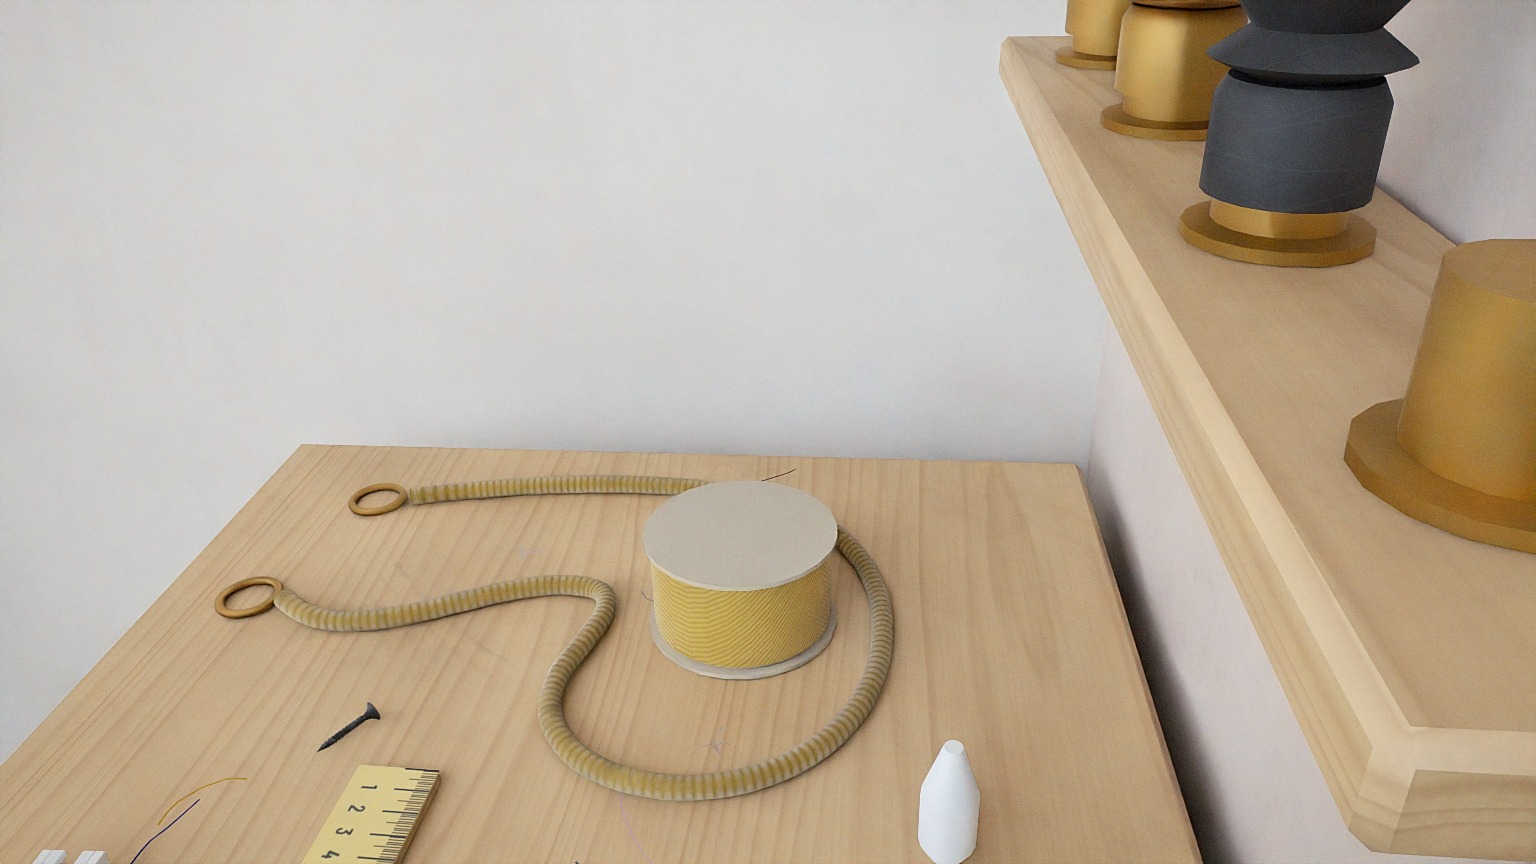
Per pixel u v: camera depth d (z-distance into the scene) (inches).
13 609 31.28
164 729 17.29
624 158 23.82
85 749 16.95
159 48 23.64
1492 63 9.46
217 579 20.73
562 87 23.25
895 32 22.16
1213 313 8.48
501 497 23.04
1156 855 14.78
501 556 21.17
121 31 23.55
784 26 22.30
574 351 26.03
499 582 19.87
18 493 29.40
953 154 23.16
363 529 22.10
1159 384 8.27
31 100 24.42
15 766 16.68
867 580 19.74
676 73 22.91
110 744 17.03
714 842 15.12
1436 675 4.91
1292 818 13.41
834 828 15.28
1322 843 12.53
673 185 23.99
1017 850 14.89
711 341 25.60
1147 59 12.79
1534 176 8.82
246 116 24.15
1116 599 19.62
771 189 23.84
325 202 24.89
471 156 24.10
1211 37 12.48
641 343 25.78
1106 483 24.13
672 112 23.28
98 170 25.03
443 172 24.33
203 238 25.56
